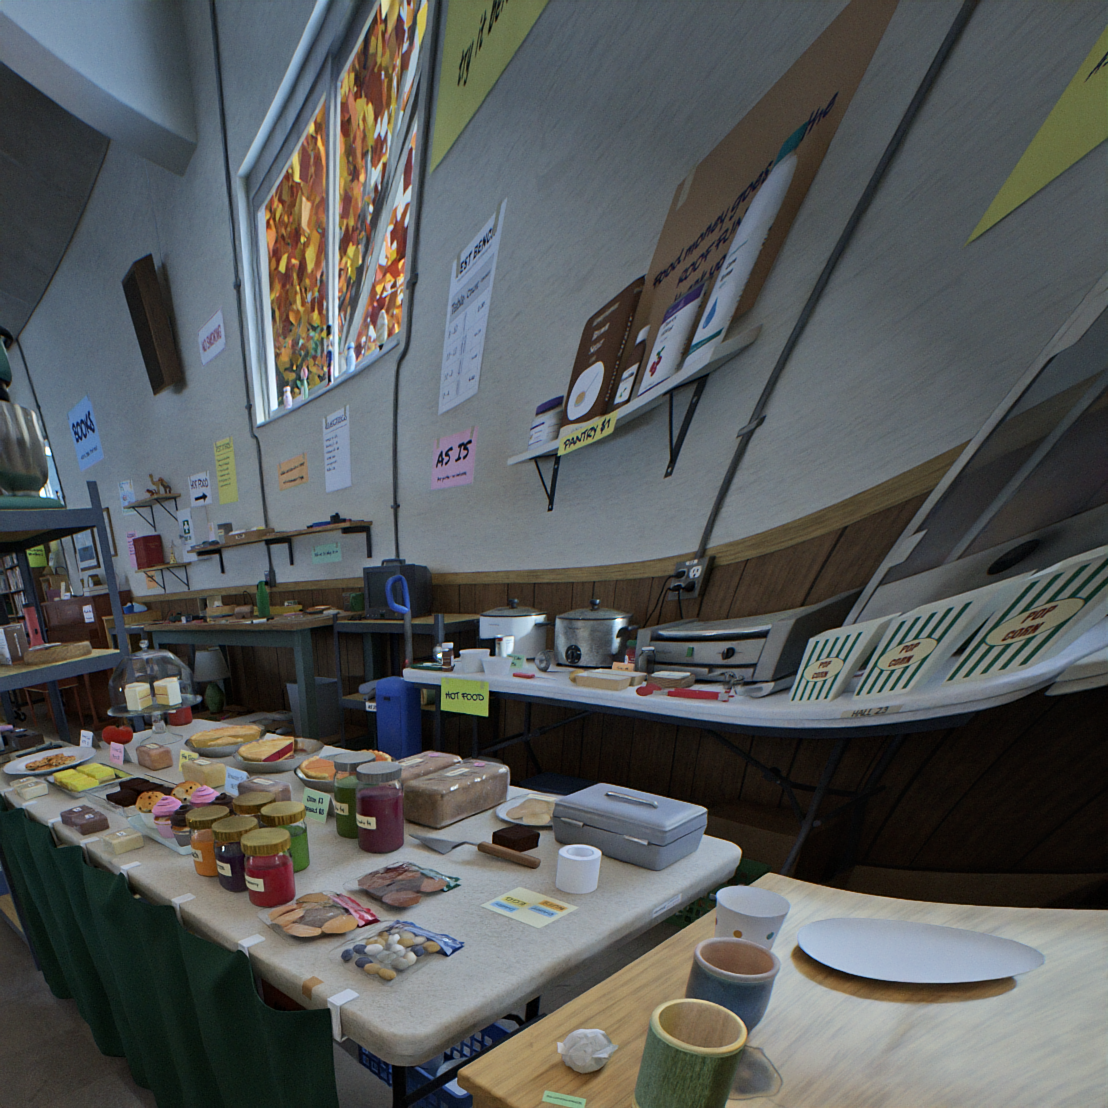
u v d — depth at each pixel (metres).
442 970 0.830
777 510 2.287
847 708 1.674
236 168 3.655
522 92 2.696
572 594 2.844
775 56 2.304
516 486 2.859
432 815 1.214
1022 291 2.063
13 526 1.907
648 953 0.853
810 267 2.237
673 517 2.467
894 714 1.633
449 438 3.028
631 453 2.519
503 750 3.500
